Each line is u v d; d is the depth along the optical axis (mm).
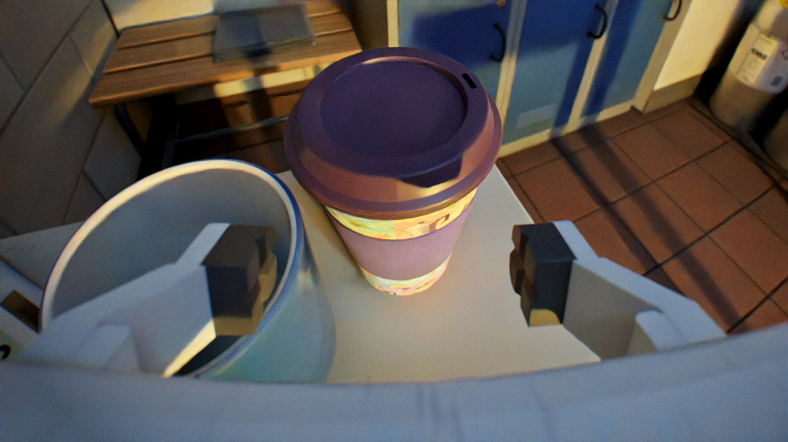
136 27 901
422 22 763
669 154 1218
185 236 144
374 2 813
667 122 1351
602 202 1053
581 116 1242
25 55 530
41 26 584
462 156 121
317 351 130
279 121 1031
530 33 917
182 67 759
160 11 910
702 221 1006
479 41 859
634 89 1306
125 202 119
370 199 114
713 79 1520
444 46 822
